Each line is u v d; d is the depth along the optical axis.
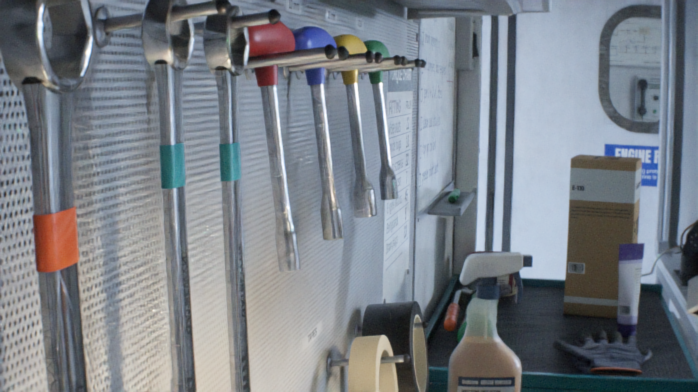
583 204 1.893
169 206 0.420
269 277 0.710
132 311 0.474
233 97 0.495
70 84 0.316
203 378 0.579
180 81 0.424
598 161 1.873
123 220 0.499
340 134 0.924
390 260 1.238
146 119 0.522
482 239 3.279
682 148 3.039
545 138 3.232
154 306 0.544
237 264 0.503
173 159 0.418
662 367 1.559
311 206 0.825
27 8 0.294
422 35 1.534
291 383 0.850
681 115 3.027
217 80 0.487
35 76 0.302
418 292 1.680
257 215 0.674
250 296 0.666
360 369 0.867
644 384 1.441
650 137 3.163
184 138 0.533
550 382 1.469
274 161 0.619
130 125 0.463
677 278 2.608
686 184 3.050
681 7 2.984
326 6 0.845
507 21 3.209
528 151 3.248
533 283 2.195
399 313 1.002
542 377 1.470
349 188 1.073
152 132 0.489
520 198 3.272
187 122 0.537
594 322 1.863
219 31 0.478
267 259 0.703
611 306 1.895
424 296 1.764
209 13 0.413
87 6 0.326
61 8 0.325
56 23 0.329
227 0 0.411
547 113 3.221
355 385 0.862
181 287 0.427
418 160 1.511
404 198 1.332
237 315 0.504
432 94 1.685
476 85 2.186
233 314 0.503
